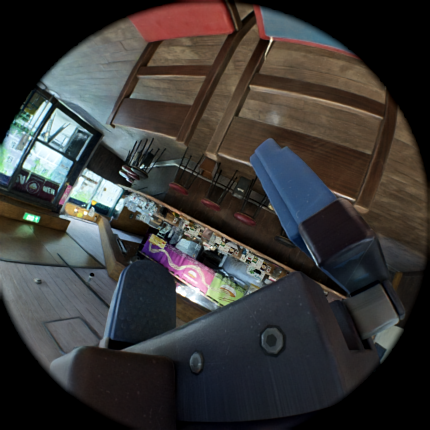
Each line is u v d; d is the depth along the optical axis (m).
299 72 0.925
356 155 0.378
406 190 1.248
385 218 1.782
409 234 1.750
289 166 0.052
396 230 1.854
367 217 1.981
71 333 1.711
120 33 1.148
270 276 3.016
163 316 0.112
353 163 0.379
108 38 1.233
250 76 0.481
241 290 4.141
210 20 0.468
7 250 2.238
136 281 0.113
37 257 2.613
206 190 3.162
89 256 3.786
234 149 0.481
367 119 0.954
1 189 2.999
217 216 3.106
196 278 4.529
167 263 4.855
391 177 1.242
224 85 1.292
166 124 0.561
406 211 1.464
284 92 0.454
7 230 2.696
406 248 2.065
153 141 3.220
